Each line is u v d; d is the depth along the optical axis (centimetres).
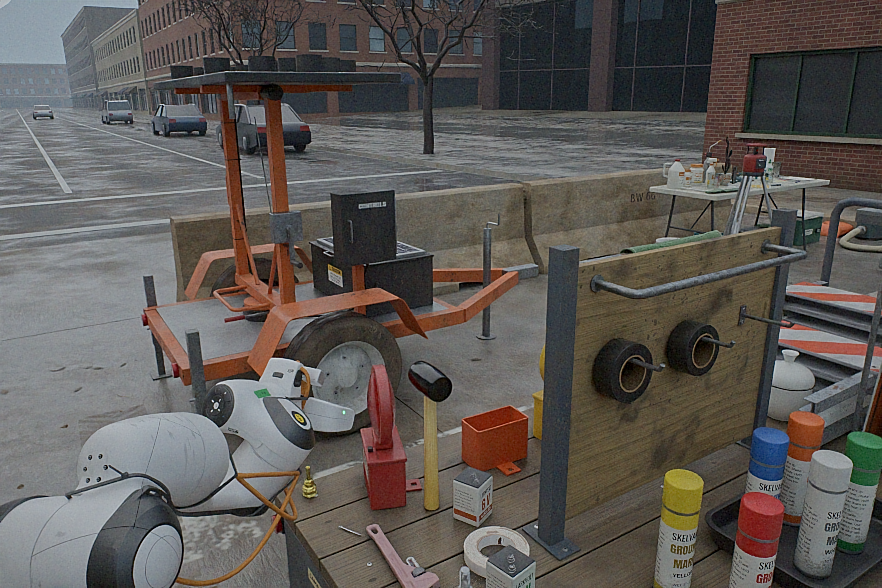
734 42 1230.7
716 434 162.3
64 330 465.3
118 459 68.4
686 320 143.1
